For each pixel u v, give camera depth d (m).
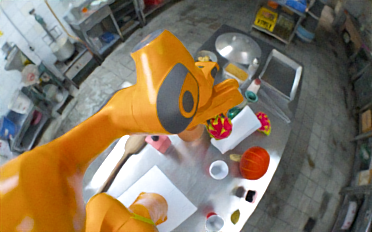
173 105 0.187
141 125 0.211
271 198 1.227
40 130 1.826
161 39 0.196
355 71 1.419
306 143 1.390
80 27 1.486
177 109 0.190
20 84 1.405
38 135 1.793
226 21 2.351
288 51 1.975
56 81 1.760
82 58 1.794
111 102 0.242
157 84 0.191
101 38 2.258
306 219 1.027
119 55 2.208
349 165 1.119
